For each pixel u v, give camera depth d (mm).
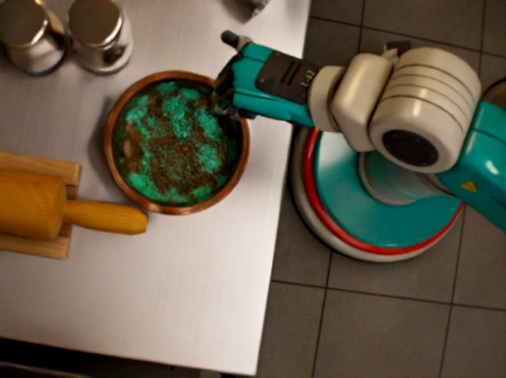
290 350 1584
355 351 1597
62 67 677
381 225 1461
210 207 642
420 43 1646
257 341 681
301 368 1584
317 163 1456
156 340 672
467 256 1631
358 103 440
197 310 677
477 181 434
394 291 1611
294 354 1584
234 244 683
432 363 1611
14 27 584
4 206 604
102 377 708
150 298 674
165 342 673
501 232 1641
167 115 678
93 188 674
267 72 481
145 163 674
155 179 674
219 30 692
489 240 1638
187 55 688
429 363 1611
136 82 640
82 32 589
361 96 442
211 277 680
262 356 1578
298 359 1584
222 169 679
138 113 674
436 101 411
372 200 1462
